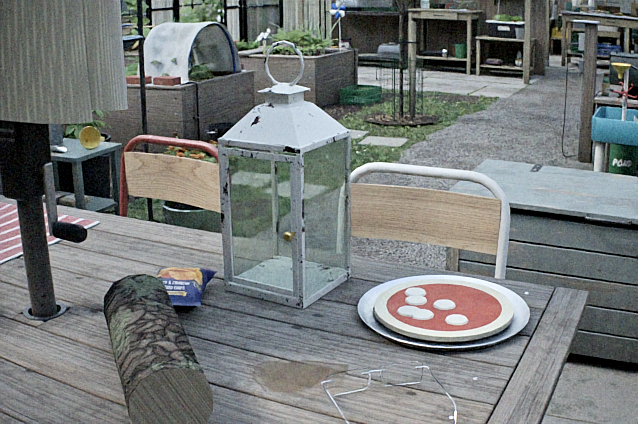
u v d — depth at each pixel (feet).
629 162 15.437
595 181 8.443
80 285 4.074
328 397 2.970
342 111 23.411
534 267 7.810
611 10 37.191
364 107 23.780
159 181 6.475
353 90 24.521
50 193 3.460
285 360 3.276
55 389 2.981
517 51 33.074
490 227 5.096
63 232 3.438
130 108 18.466
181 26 18.729
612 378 7.598
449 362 3.225
